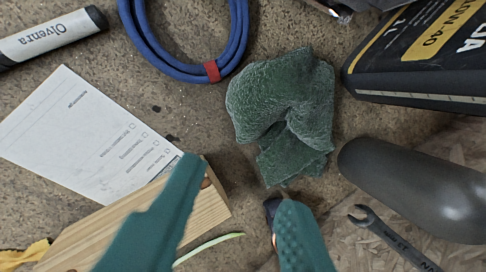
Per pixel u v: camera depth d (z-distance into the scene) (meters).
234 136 0.258
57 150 0.215
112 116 0.216
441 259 0.235
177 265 0.298
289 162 0.261
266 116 0.215
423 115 0.322
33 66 0.191
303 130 0.231
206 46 0.217
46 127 0.207
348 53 0.261
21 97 0.196
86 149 0.221
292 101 0.198
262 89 0.197
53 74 0.195
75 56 0.195
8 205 0.221
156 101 0.222
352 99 0.284
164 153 0.241
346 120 0.293
